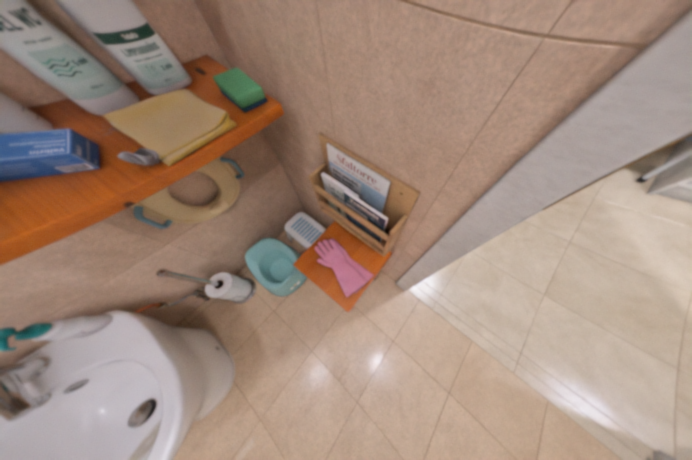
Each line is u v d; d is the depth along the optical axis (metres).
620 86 0.193
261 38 0.442
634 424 0.920
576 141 0.228
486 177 0.326
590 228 1.276
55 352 0.691
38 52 0.385
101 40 0.416
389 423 0.889
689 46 0.173
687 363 1.009
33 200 0.365
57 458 0.676
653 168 1.449
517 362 0.983
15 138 0.377
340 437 0.874
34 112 0.448
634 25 0.184
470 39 0.232
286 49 0.415
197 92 0.498
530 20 0.204
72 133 0.389
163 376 0.648
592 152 0.228
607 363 0.994
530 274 1.156
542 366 0.979
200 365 0.795
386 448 0.861
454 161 0.341
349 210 0.583
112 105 0.446
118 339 0.695
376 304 1.089
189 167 0.420
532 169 0.267
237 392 0.943
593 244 1.232
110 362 0.692
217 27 0.521
